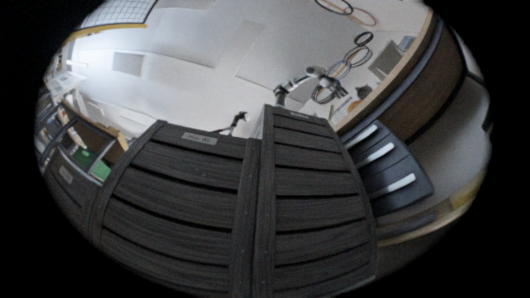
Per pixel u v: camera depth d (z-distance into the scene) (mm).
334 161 306
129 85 2440
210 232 113
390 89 384
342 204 196
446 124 352
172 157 199
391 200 233
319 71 664
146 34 1471
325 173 264
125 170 139
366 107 465
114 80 2140
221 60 1777
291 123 409
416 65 257
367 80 1253
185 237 93
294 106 2614
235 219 141
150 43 1715
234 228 127
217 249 90
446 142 330
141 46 1690
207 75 2326
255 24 1313
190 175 184
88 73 1462
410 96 386
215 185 183
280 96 916
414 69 272
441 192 210
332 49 1686
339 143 384
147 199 120
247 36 1475
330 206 190
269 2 1143
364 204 198
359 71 1417
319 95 2181
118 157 935
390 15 431
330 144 368
